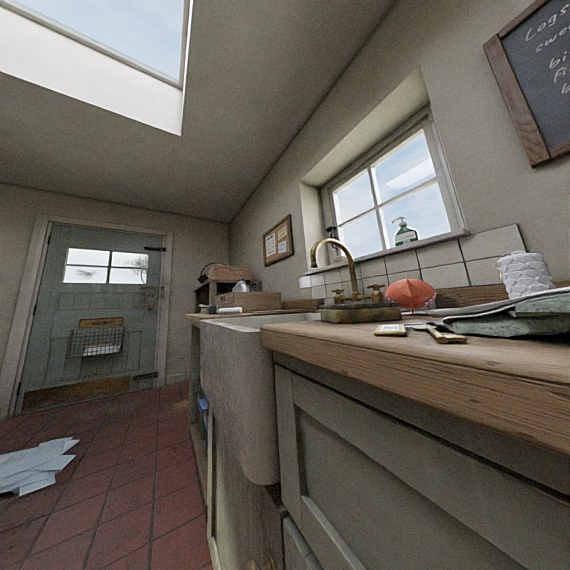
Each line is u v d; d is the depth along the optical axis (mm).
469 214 526
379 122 859
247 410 274
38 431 1235
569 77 397
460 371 89
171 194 1911
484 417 82
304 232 1169
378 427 142
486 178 501
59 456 965
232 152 1428
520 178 452
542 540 80
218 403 403
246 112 1140
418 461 119
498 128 488
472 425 99
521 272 215
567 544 75
